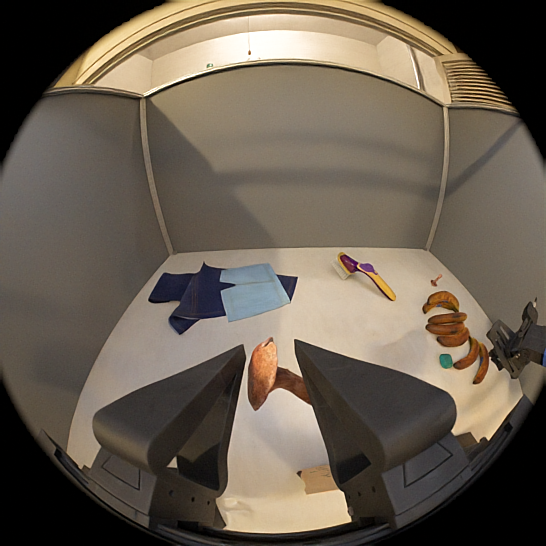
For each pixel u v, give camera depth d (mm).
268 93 418
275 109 459
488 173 240
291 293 546
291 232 751
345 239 758
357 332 411
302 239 768
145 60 464
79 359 252
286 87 401
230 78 371
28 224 107
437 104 295
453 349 296
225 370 61
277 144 542
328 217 703
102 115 224
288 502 110
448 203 534
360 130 479
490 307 318
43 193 135
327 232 743
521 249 158
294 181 624
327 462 175
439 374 258
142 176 544
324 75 353
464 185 400
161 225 718
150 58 486
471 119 182
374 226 711
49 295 190
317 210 689
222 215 712
